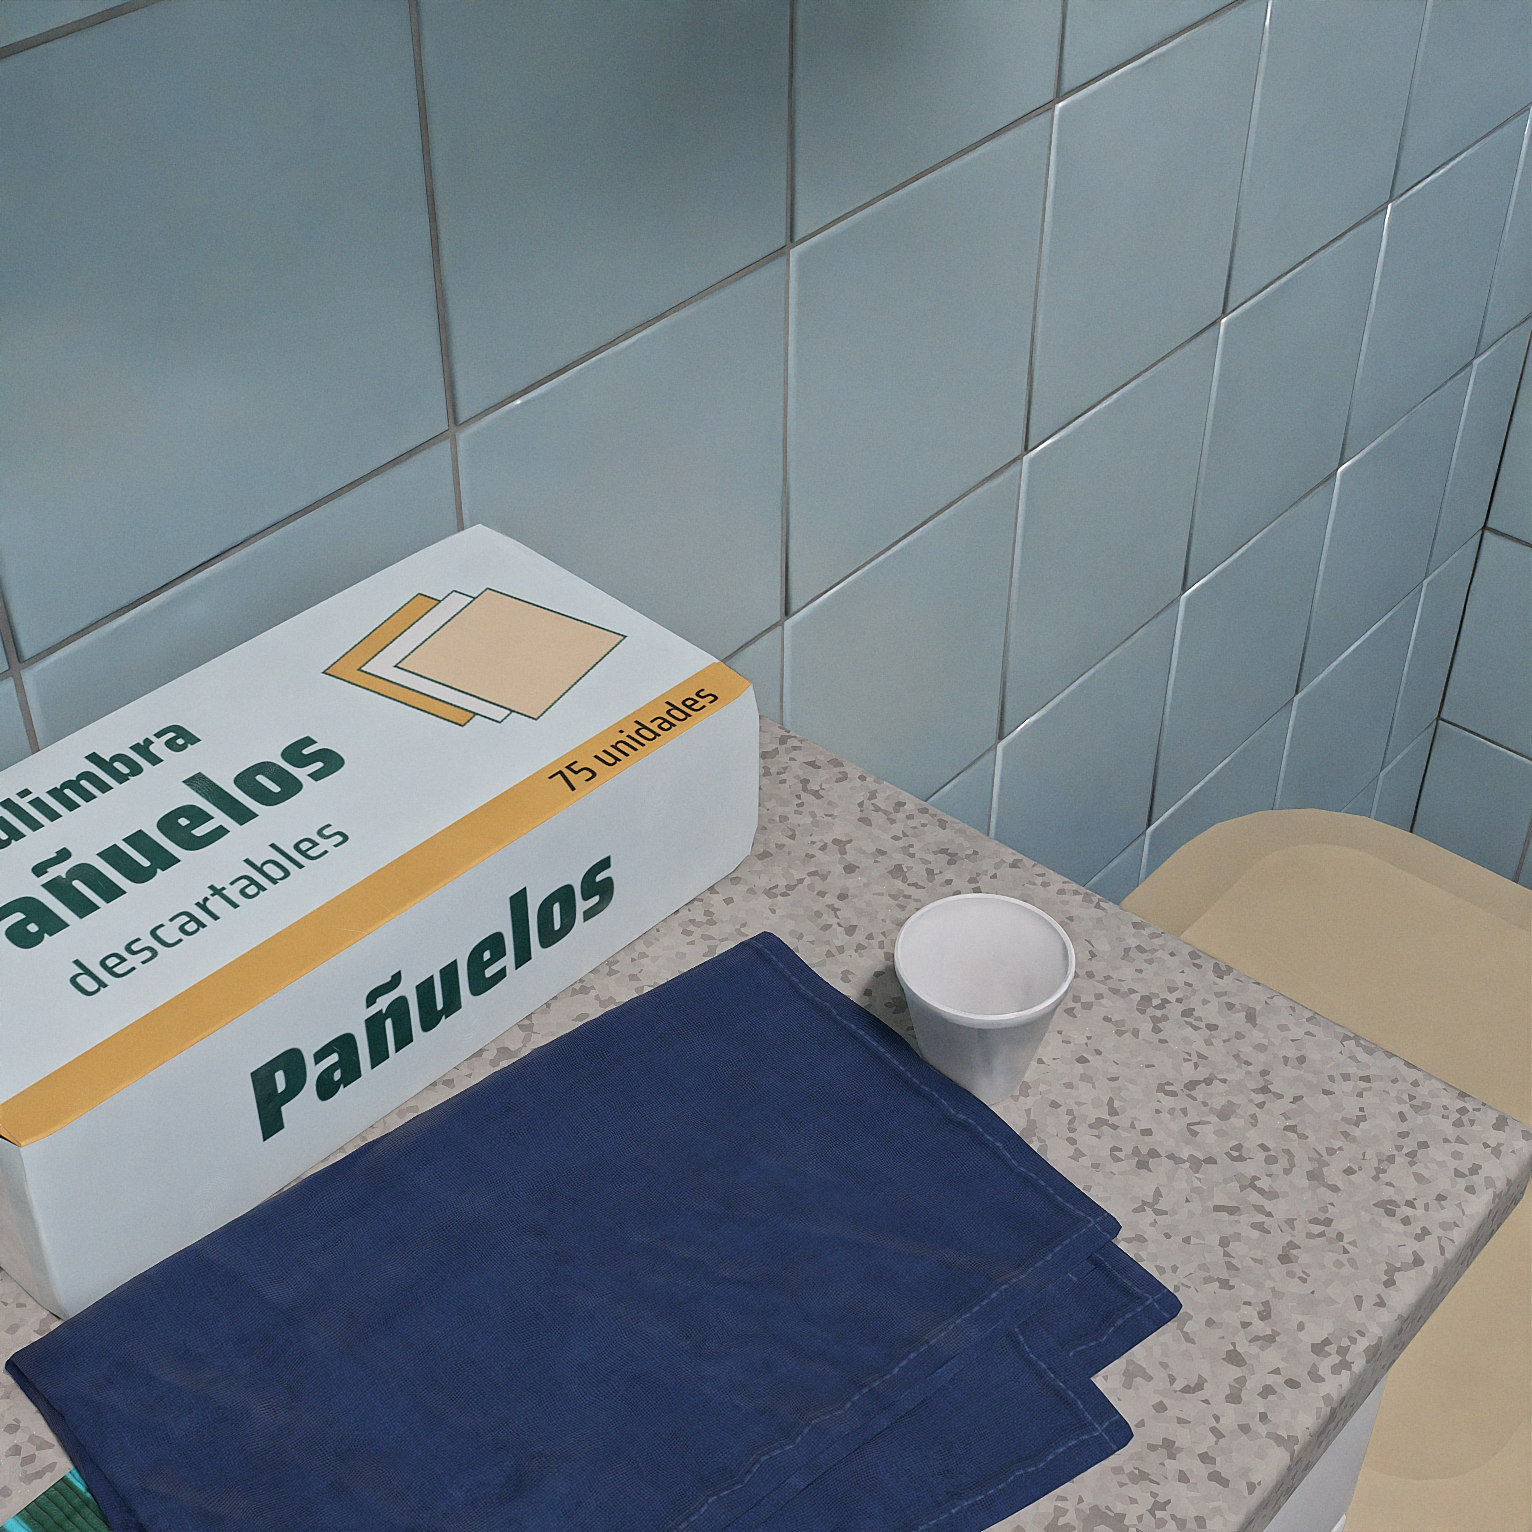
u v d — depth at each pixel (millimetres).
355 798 557
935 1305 511
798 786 654
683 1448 480
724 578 830
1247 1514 481
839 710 935
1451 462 1379
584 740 575
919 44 784
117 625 617
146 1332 497
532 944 570
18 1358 491
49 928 522
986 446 936
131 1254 511
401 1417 485
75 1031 498
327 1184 531
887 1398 492
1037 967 561
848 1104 556
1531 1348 858
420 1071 560
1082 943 607
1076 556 1041
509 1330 502
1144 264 974
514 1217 526
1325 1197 542
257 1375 493
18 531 577
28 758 568
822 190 776
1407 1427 832
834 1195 535
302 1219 523
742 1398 489
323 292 623
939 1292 514
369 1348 498
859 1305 511
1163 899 1052
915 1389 496
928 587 948
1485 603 1503
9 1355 506
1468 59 1143
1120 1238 533
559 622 612
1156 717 1192
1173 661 1180
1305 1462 502
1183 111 944
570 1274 514
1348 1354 509
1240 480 1146
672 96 698
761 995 583
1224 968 600
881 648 940
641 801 578
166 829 548
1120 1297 517
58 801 556
